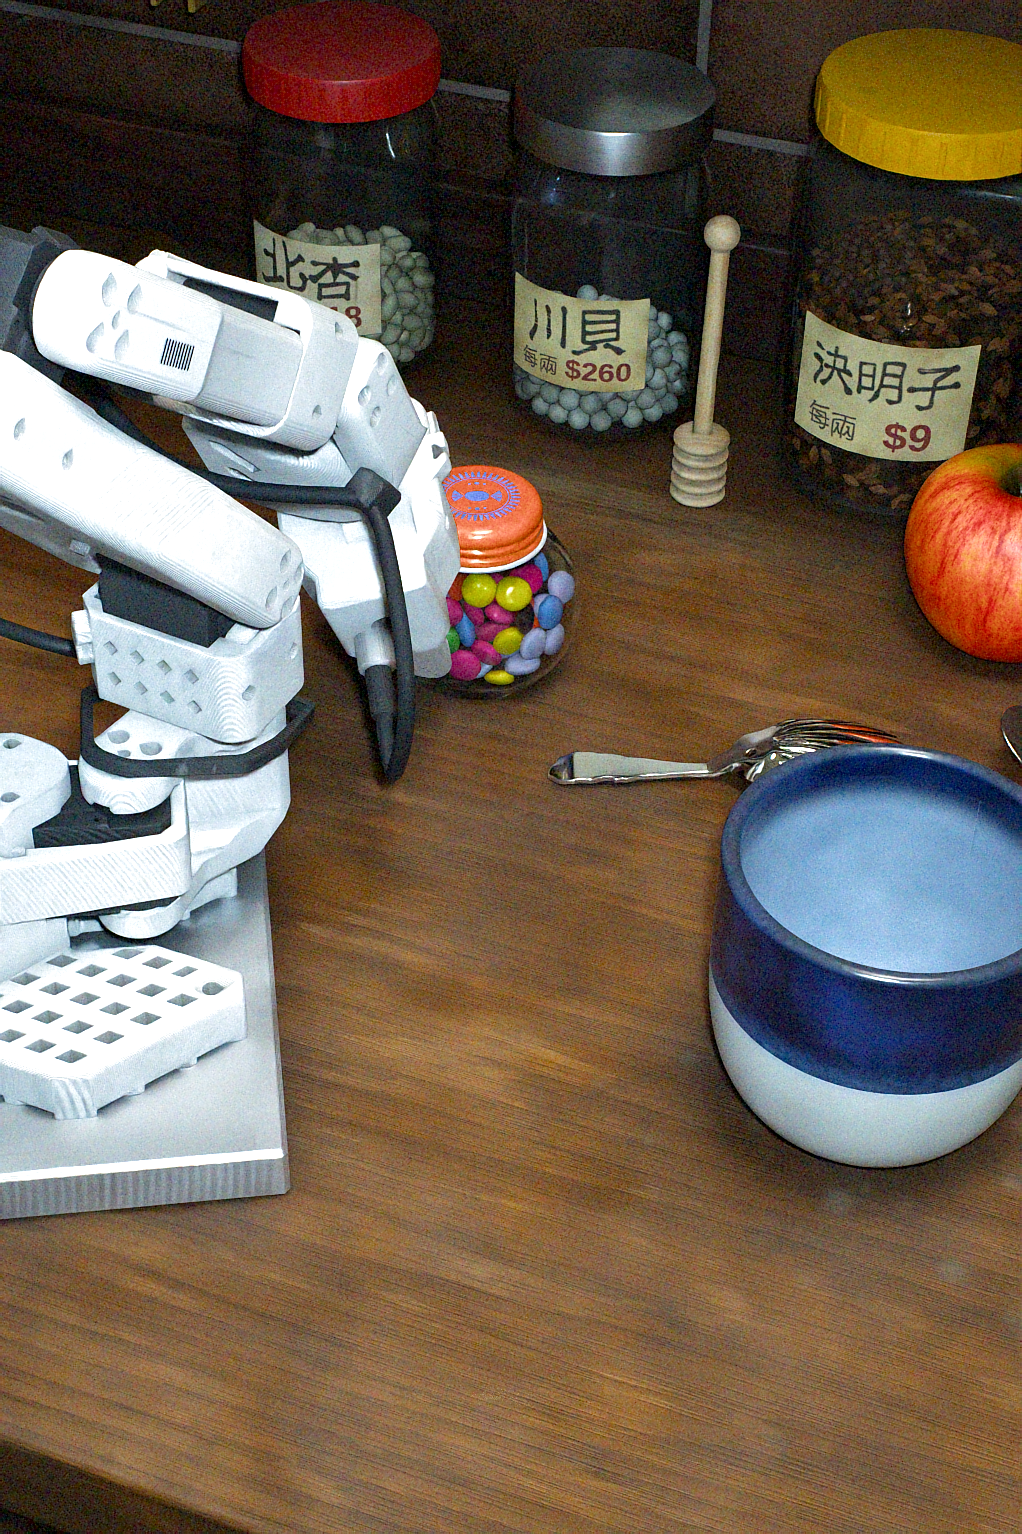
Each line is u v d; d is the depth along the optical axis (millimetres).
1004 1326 583
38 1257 595
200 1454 552
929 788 618
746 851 605
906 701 770
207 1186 603
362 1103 635
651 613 804
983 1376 572
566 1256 598
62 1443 554
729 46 872
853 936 651
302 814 723
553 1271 594
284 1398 564
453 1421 560
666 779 738
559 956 678
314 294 881
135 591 590
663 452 879
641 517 847
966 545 750
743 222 914
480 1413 562
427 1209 608
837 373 813
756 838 609
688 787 735
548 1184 615
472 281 955
